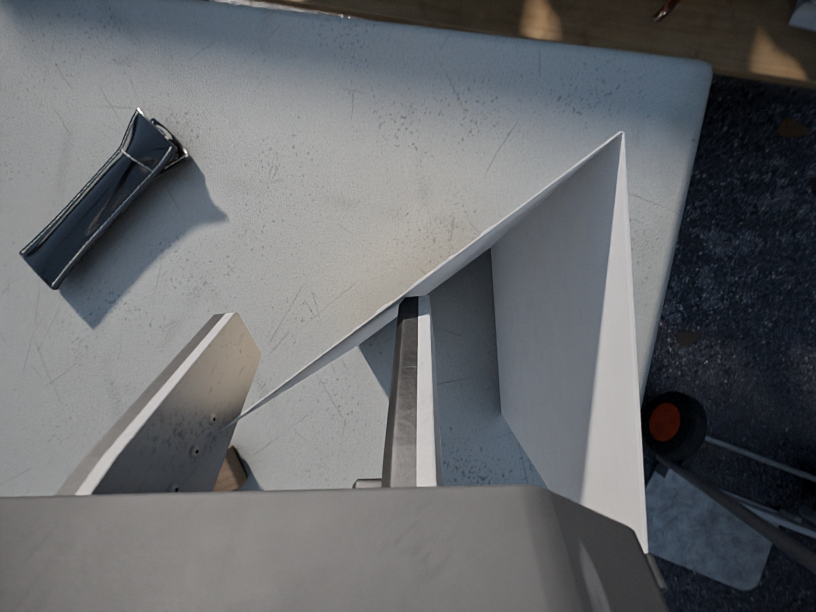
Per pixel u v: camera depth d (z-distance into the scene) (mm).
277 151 272
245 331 110
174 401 79
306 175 270
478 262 260
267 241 274
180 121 278
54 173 289
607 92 250
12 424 298
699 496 945
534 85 254
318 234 271
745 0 675
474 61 257
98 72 283
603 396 100
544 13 708
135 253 284
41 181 290
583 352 112
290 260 273
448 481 267
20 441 298
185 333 282
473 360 263
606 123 250
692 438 789
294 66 269
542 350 153
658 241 249
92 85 284
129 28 280
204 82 276
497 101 256
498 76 256
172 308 283
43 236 274
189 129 278
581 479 120
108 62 282
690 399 833
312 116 269
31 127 290
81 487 61
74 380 292
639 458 84
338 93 267
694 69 244
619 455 94
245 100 273
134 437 69
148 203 282
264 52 271
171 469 77
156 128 255
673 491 951
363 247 268
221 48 274
